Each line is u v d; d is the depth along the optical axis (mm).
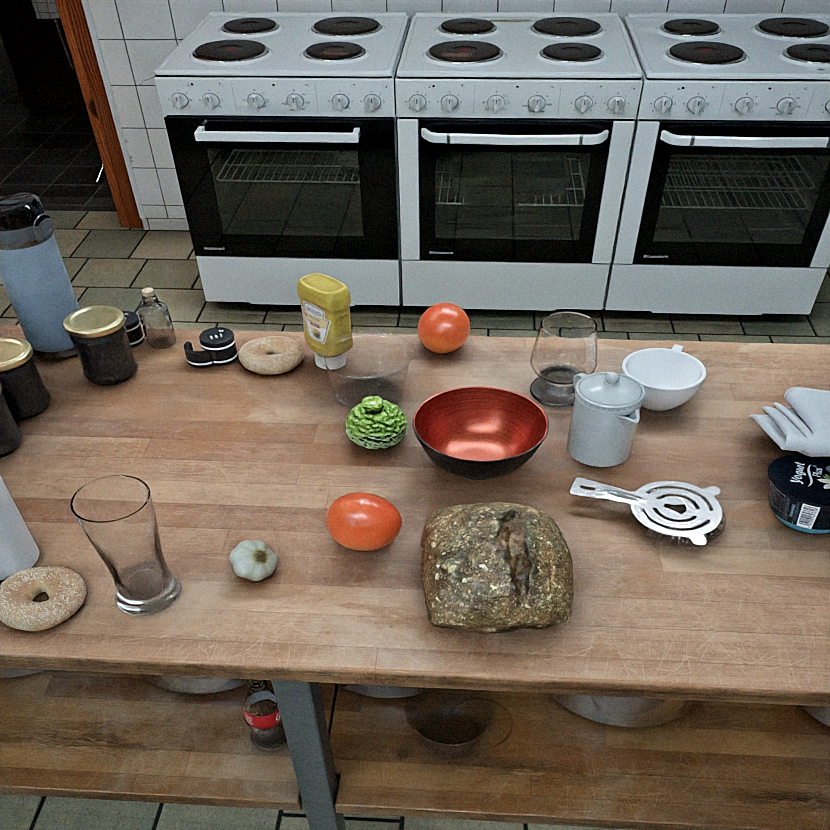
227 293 2858
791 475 977
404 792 1208
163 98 2397
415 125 2403
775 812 1179
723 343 1287
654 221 2569
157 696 1331
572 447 1085
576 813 1181
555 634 887
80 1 2815
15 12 4144
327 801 1197
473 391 1095
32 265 1159
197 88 2369
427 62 2366
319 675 866
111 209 3549
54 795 1233
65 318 1177
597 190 2510
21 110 4458
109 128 3123
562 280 2740
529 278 2742
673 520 1009
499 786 1213
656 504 996
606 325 2828
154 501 1045
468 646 877
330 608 916
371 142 2449
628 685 843
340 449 1114
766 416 1101
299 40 2542
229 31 2589
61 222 3461
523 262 2705
